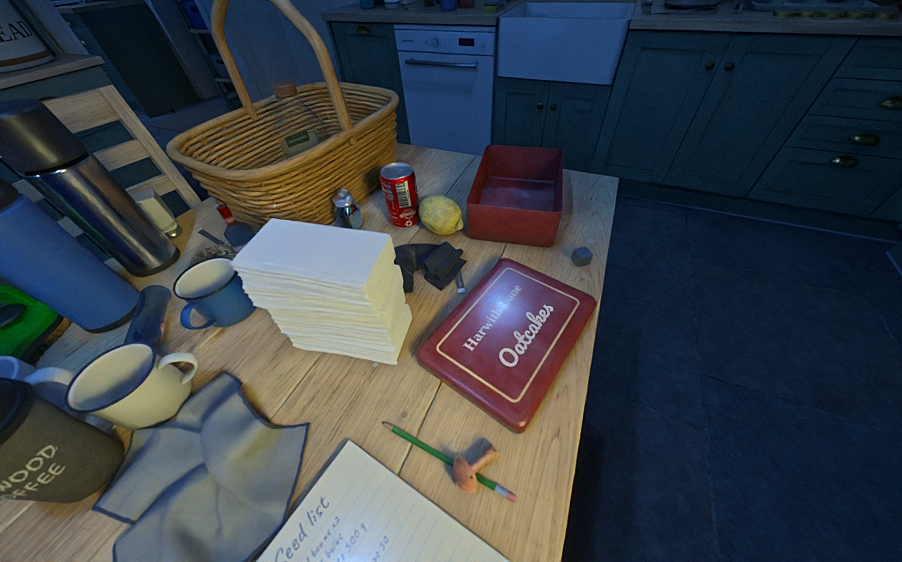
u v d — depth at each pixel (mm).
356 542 318
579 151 1908
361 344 446
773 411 1118
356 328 422
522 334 459
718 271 1572
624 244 1734
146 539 328
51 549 332
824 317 1367
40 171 457
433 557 308
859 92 1311
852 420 1089
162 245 602
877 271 1527
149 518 333
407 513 333
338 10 1928
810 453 1026
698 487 977
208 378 457
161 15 3198
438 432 394
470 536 318
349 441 383
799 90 1369
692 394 1170
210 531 333
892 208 1511
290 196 588
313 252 364
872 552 862
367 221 697
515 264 556
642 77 1555
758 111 1472
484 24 1623
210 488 350
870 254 1605
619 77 1584
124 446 399
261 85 2673
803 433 1066
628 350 1302
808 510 928
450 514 338
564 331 459
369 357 465
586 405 1160
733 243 1702
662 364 1254
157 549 324
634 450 1054
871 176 1470
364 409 417
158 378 395
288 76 2899
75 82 1444
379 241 372
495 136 2042
